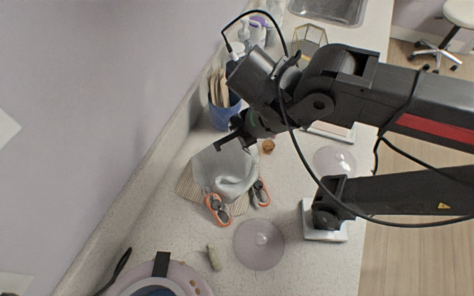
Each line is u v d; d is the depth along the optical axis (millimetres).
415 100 229
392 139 1797
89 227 436
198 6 546
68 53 297
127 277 407
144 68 439
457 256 1406
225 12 693
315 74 250
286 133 695
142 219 562
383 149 1751
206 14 592
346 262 532
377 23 975
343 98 253
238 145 530
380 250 1408
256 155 648
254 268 520
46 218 344
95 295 340
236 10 767
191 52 582
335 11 1217
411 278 1341
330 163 652
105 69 358
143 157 527
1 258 300
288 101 299
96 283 483
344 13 1211
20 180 291
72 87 317
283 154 661
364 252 1399
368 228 1468
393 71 250
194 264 519
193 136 679
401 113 239
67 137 334
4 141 110
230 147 561
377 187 385
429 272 1359
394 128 259
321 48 279
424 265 1376
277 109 314
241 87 304
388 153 1736
